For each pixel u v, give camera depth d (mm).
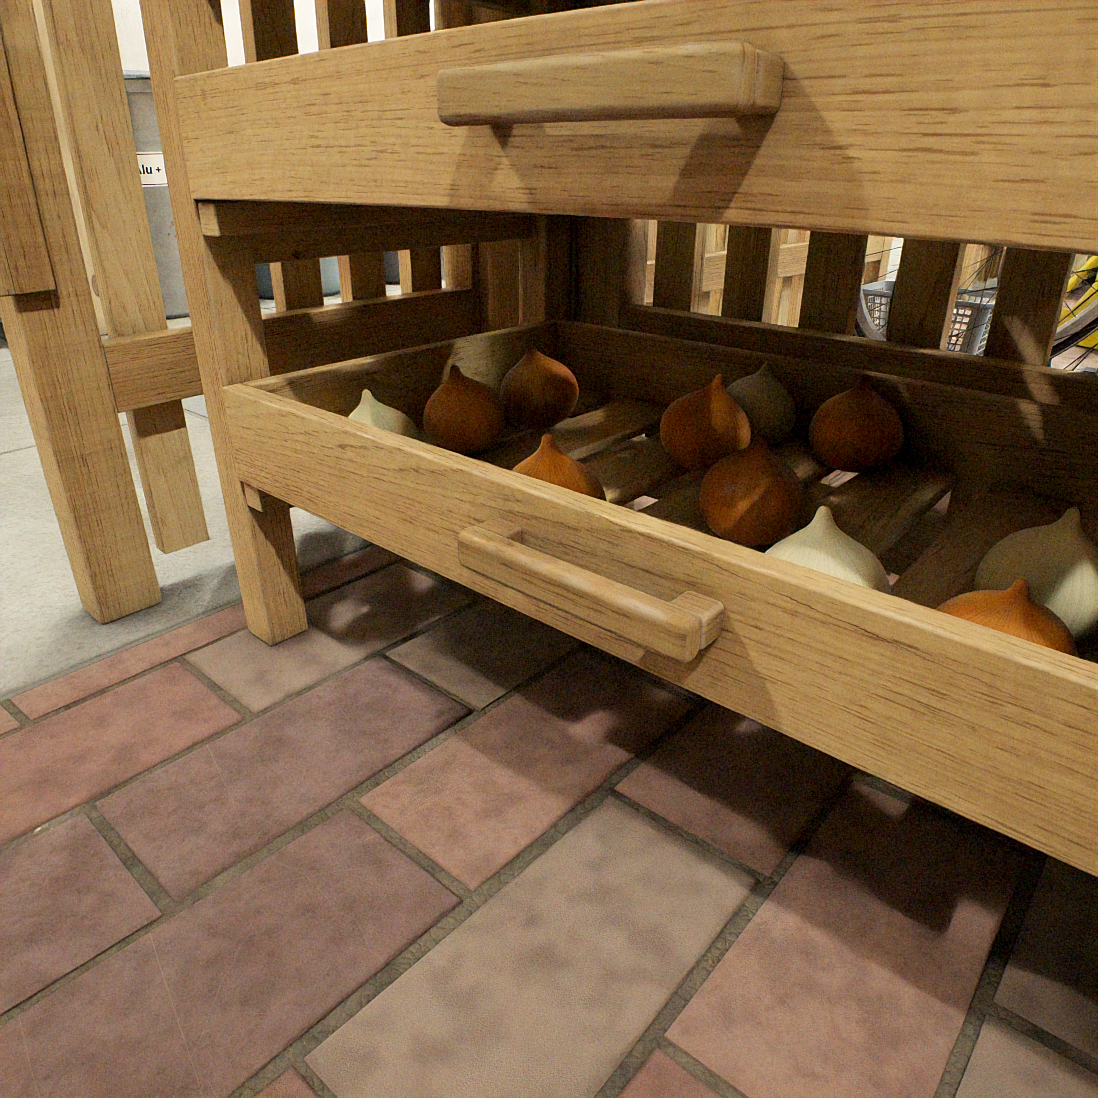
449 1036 378
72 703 615
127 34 2179
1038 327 598
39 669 651
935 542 493
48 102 558
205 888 458
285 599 682
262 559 652
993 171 220
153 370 681
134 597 729
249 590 675
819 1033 379
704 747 574
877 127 236
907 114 229
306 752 564
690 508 538
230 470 621
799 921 439
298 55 400
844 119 242
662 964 414
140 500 984
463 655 680
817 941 427
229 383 584
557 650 688
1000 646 269
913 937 428
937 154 228
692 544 341
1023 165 215
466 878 466
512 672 658
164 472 744
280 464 555
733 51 229
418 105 357
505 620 732
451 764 556
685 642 322
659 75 246
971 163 223
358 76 376
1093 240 210
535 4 708
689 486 575
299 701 618
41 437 646
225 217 520
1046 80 204
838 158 247
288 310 790
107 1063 359
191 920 434
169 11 474
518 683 646
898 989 400
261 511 612
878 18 225
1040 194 214
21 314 589
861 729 313
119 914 436
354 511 510
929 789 302
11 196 549
